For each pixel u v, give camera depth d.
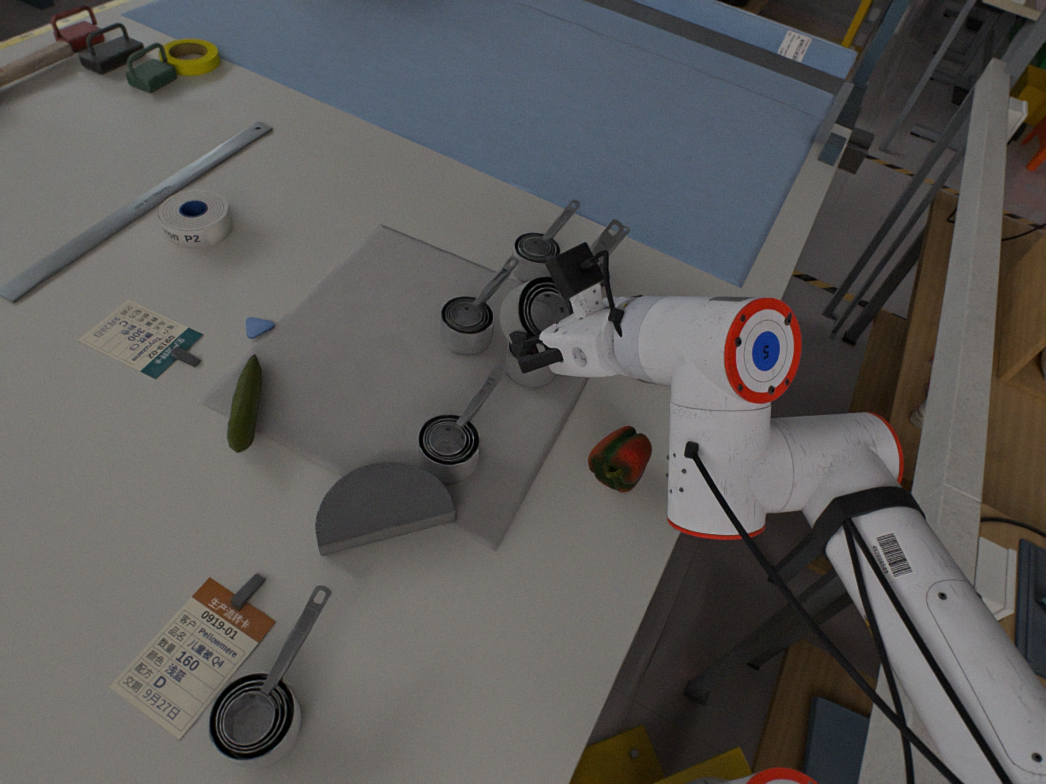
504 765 0.689
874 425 0.542
